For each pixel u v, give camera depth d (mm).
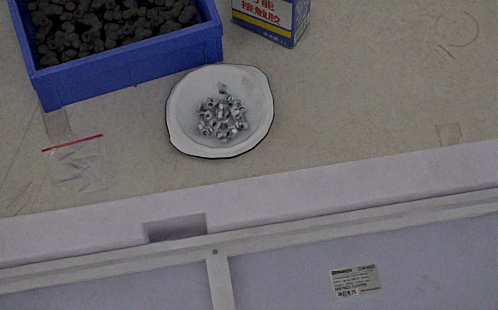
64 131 1659
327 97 1679
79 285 1503
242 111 1648
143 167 1629
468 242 1523
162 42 1597
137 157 1637
